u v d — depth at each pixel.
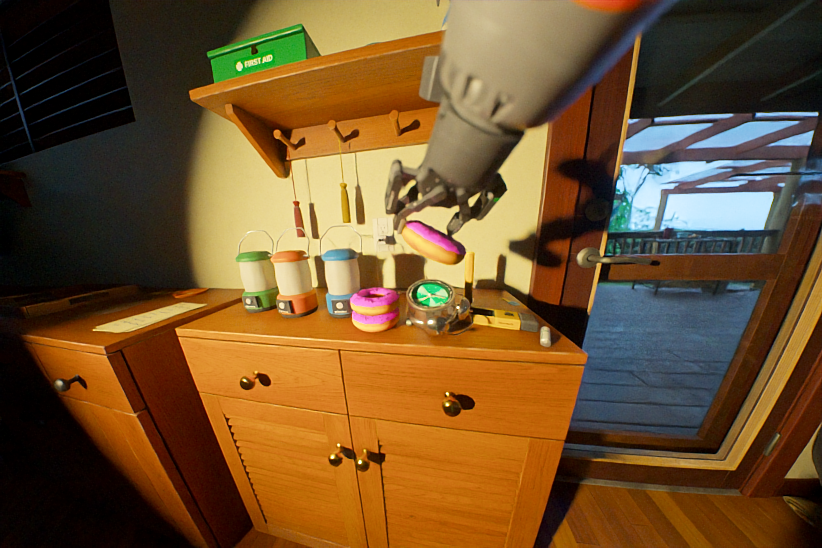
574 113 0.449
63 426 0.502
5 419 0.608
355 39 0.501
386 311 0.350
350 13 0.488
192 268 0.794
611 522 0.608
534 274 0.556
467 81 0.106
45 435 0.555
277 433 0.443
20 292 1.044
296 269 0.429
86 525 0.622
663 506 0.628
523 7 0.073
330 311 0.436
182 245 0.773
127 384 0.391
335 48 0.514
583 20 0.071
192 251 0.772
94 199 0.799
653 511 0.620
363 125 0.536
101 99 0.729
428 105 0.489
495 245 0.572
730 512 0.585
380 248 0.628
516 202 0.535
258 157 0.627
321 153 0.574
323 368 0.364
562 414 0.304
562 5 0.068
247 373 0.404
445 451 0.369
